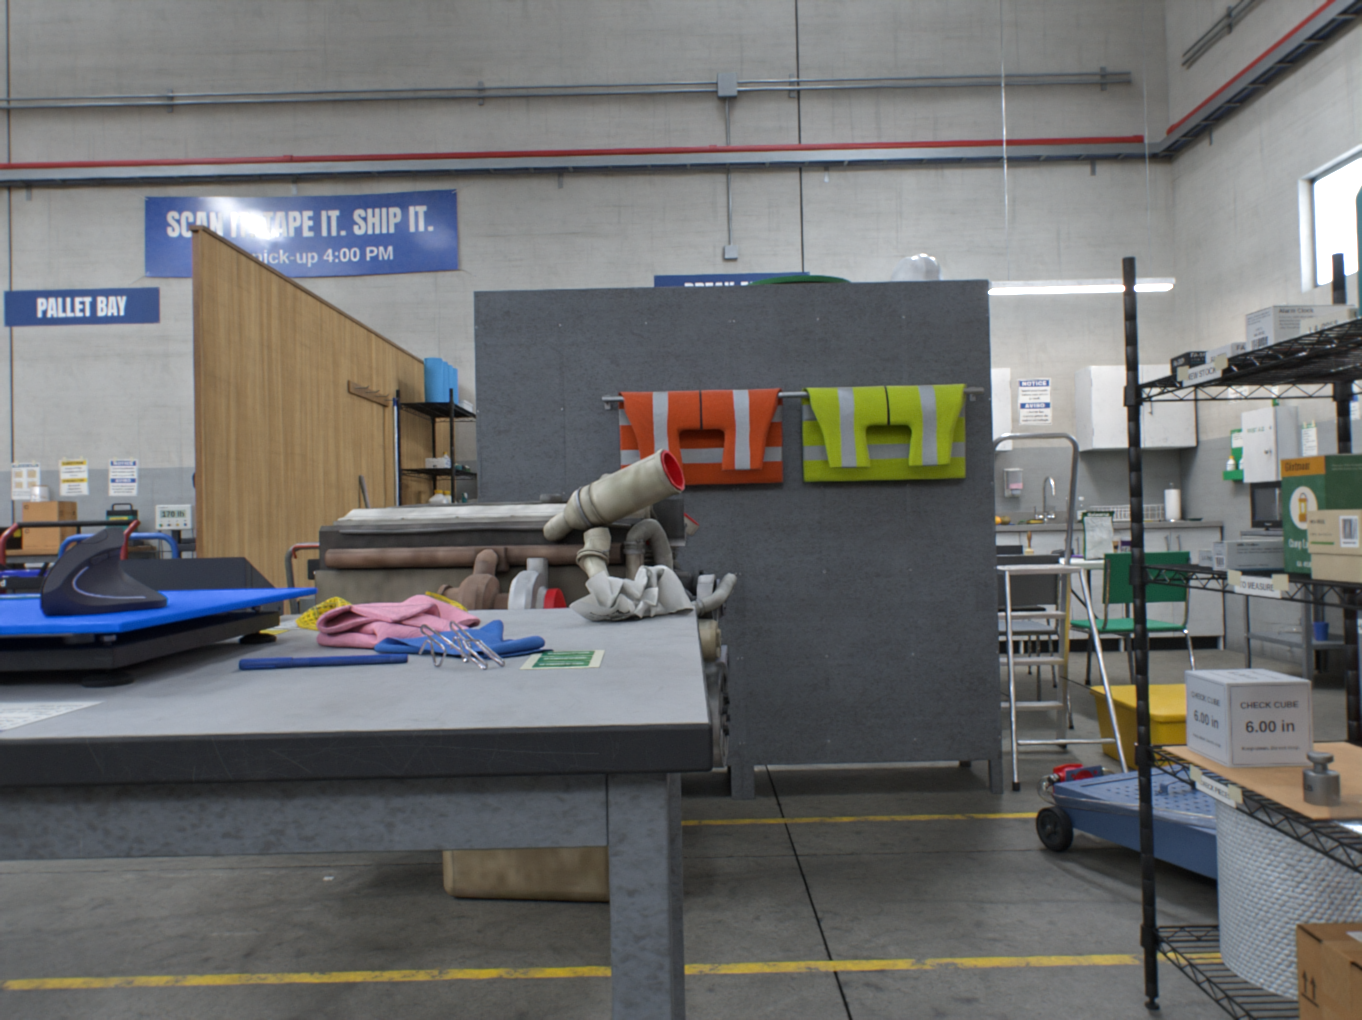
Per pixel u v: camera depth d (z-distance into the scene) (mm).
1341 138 5843
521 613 1478
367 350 5696
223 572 1360
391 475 6107
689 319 3648
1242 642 7008
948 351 3644
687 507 3635
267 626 1158
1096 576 7215
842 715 3621
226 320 3934
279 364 4443
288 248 7850
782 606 3628
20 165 7736
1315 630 5664
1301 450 6289
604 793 674
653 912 670
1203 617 7208
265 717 695
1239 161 6906
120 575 932
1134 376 2047
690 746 642
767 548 3632
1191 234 7575
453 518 2801
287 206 7855
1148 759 2027
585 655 980
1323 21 5728
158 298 7861
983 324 3646
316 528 4843
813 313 3647
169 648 937
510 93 7851
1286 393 6431
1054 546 7219
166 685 853
